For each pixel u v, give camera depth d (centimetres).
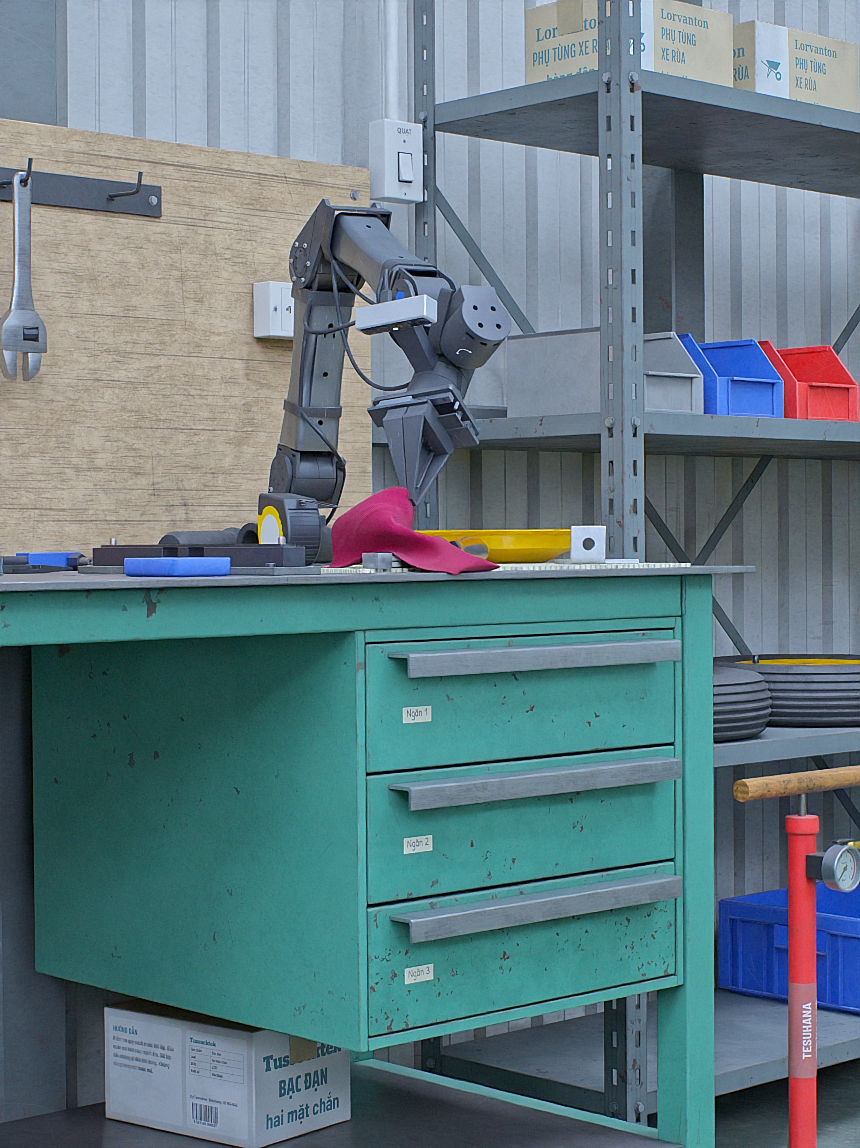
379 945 231.2
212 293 296.3
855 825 411.3
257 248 301.3
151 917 255.7
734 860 390.7
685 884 263.1
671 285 361.3
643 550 296.9
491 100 311.4
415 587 234.3
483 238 346.5
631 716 256.8
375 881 230.7
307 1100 270.2
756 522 391.6
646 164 355.1
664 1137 266.1
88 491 283.3
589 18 312.9
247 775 242.3
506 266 349.9
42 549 278.8
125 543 287.2
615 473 295.2
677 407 313.4
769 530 394.0
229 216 298.1
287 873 237.5
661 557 374.8
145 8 303.4
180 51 307.4
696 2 364.3
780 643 398.5
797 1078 285.2
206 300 295.6
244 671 242.3
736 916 361.3
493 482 348.4
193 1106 268.6
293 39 320.7
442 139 340.7
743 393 323.0
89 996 298.6
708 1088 265.8
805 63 337.1
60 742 268.7
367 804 230.1
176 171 292.2
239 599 218.8
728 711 309.2
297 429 277.5
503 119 316.0
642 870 258.2
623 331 294.0
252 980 242.2
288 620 222.9
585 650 246.6
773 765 395.2
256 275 301.2
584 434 299.6
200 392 295.1
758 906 358.0
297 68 321.3
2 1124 275.6
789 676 334.3
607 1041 297.9
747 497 389.9
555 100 302.6
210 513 296.3
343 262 267.1
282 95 320.8
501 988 243.1
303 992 235.9
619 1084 296.4
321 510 309.1
